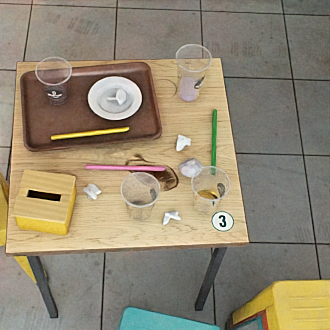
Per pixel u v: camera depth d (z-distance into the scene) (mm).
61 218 1413
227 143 1647
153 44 2750
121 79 1711
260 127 2551
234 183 1585
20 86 1680
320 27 2857
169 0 2893
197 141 1645
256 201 2373
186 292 2173
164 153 1620
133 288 2170
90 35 2757
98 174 1578
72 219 1510
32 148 1581
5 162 2402
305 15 2891
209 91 1733
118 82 1708
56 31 2758
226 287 2190
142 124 1660
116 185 1564
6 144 2444
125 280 2183
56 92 1608
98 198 1543
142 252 2241
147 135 1643
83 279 2177
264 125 2557
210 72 1768
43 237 1481
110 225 1507
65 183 1459
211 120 1682
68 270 2191
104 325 2098
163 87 1731
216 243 1498
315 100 2638
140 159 1607
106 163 1596
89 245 1477
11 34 2736
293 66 2728
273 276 2220
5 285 2151
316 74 2711
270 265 2241
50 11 2818
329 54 2775
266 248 2275
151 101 1694
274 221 2333
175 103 1705
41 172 1471
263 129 2546
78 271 2191
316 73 2714
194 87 1643
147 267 2212
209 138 1652
